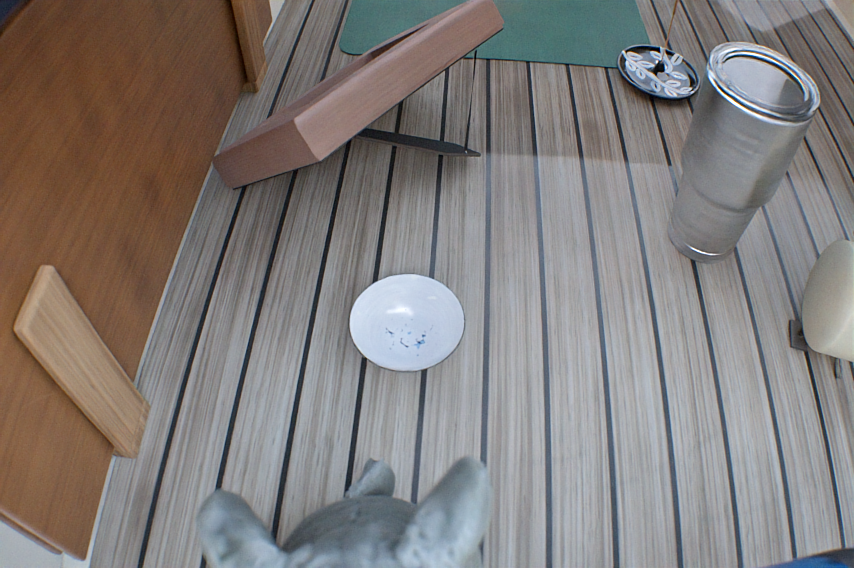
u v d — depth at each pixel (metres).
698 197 0.551
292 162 0.535
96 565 0.433
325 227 0.636
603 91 0.766
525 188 0.665
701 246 0.587
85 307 0.435
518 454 0.494
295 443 0.501
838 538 0.432
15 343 0.349
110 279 0.471
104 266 0.461
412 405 0.521
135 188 0.505
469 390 0.529
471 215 0.643
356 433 0.507
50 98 0.370
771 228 0.632
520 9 0.878
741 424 0.501
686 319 0.566
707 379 0.528
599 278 0.595
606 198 0.656
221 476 0.483
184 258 0.615
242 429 0.508
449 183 0.670
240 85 0.743
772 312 0.568
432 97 0.757
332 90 0.528
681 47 0.832
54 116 0.377
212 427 0.509
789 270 0.598
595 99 0.756
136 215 0.510
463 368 0.541
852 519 0.440
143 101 0.504
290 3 0.902
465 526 0.268
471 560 0.327
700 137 0.511
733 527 0.448
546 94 0.760
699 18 0.885
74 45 0.389
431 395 0.526
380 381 0.535
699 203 0.554
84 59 0.405
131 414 0.481
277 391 0.529
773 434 0.494
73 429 0.417
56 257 0.394
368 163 0.689
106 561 0.436
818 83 0.798
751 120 0.456
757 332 0.555
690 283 0.590
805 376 0.525
